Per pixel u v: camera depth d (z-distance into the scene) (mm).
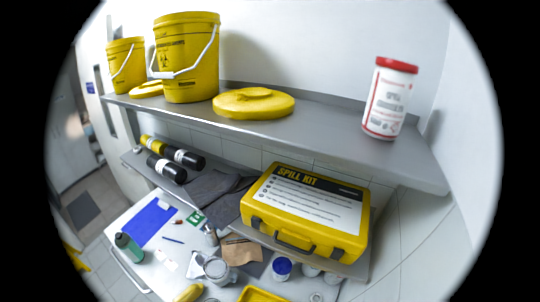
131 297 1042
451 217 196
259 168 733
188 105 437
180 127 847
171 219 931
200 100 462
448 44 263
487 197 127
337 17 365
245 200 489
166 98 457
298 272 732
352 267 422
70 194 1868
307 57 450
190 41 365
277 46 468
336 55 415
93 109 1106
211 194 629
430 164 248
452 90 260
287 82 511
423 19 270
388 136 303
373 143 300
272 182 558
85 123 2143
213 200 608
